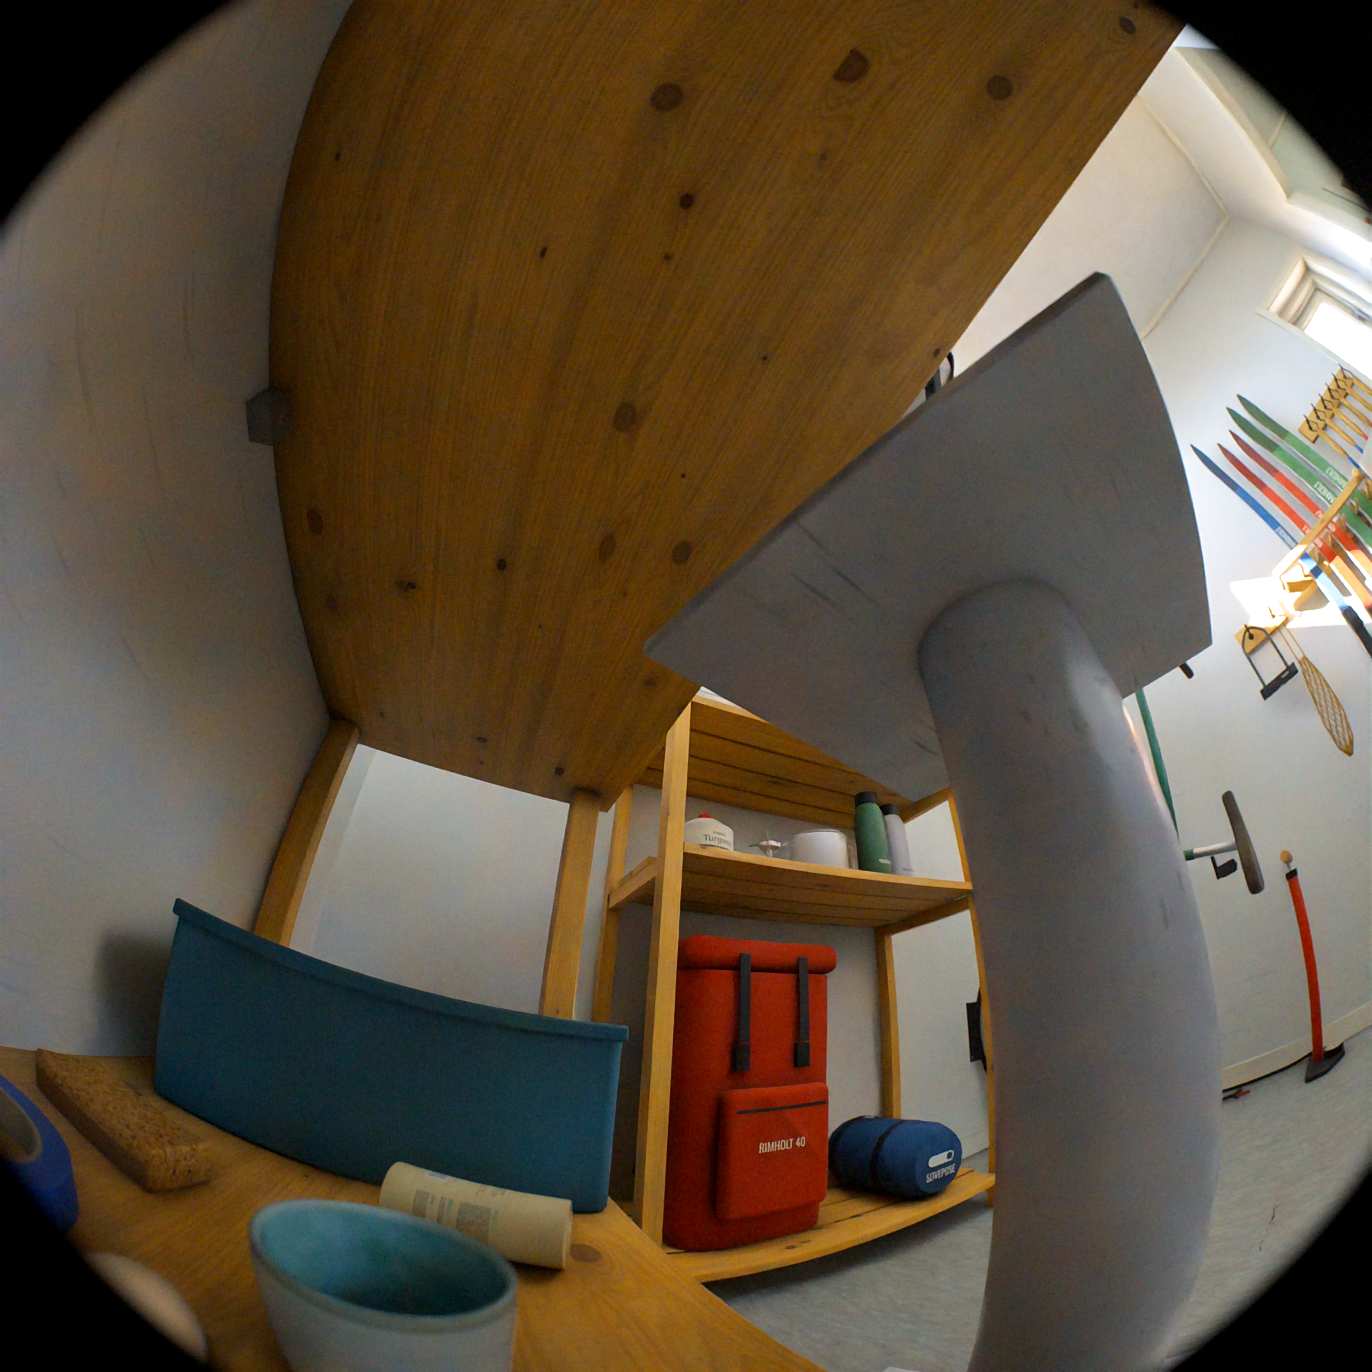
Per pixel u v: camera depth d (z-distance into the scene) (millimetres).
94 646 174
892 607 281
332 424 319
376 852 884
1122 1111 92
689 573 451
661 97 150
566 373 306
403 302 249
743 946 772
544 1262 142
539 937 937
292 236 183
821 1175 539
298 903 534
